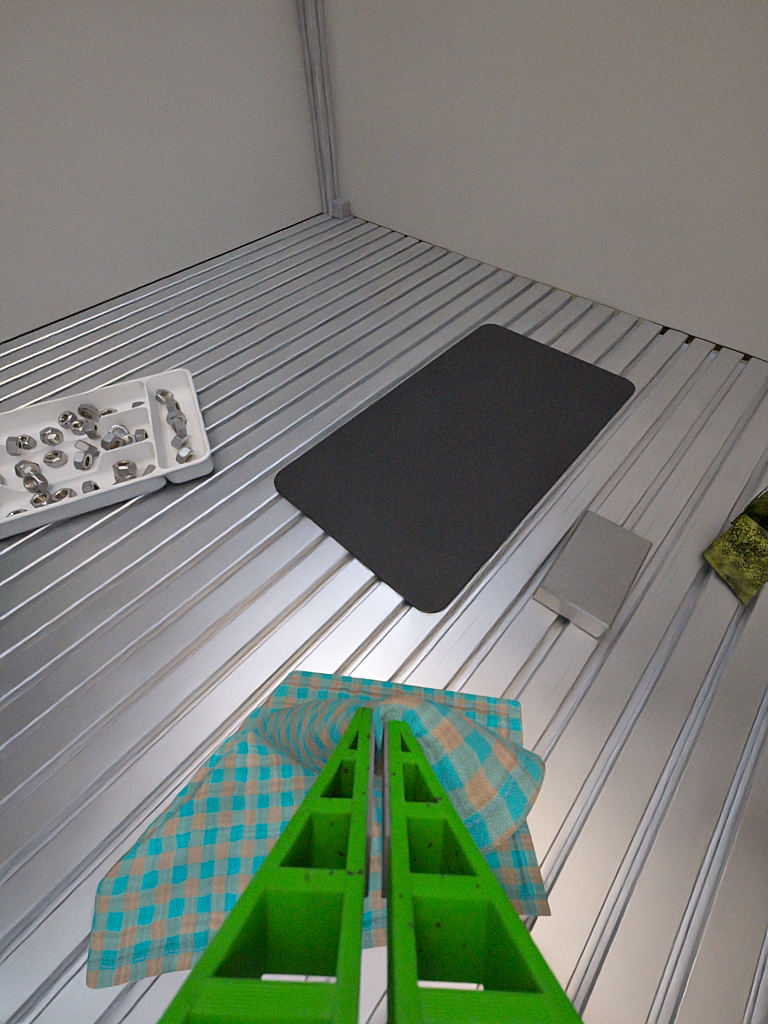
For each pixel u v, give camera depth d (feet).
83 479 1.455
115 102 1.852
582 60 1.616
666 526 1.307
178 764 0.958
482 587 1.241
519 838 0.808
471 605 1.167
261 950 0.219
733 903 0.805
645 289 1.925
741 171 1.509
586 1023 0.722
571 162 1.828
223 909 0.806
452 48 1.879
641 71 1.529
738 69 1.382
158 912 0.793
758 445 1.500
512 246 2.220
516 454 1.485
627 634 1.110
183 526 1.350
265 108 2.289
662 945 0.774
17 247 1.872
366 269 2.399
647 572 1.258
